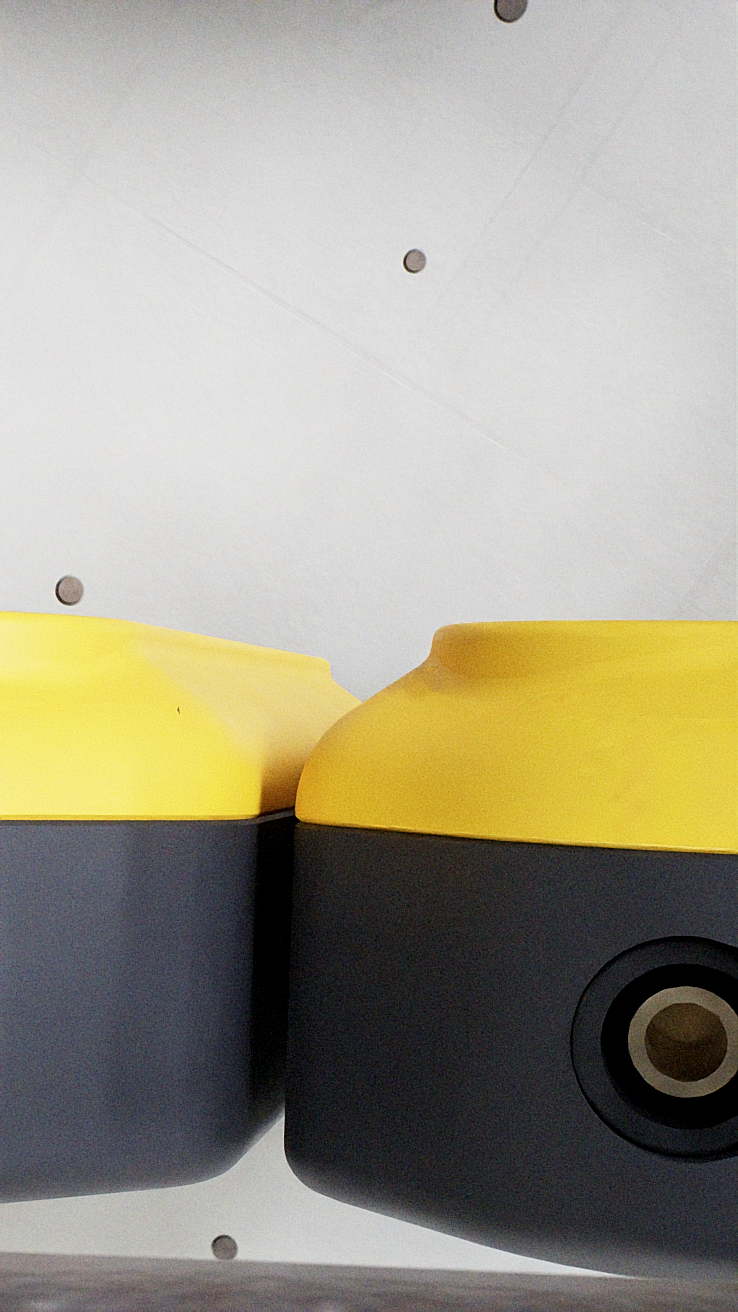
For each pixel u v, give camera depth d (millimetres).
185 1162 158
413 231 274
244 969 161
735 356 267
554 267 271
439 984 146
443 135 273
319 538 278
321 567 278
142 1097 156
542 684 146
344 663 278
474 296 273
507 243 272
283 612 279
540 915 139
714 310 268
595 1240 138
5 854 149
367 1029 151
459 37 272
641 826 136
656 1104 144
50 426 284
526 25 271
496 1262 277
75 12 281
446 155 273
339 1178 154
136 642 163
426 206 274
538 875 139
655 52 268
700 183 267
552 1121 139
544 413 272
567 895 138
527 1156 140
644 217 269
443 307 274
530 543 273
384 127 274
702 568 269
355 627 277
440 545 275
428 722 150
